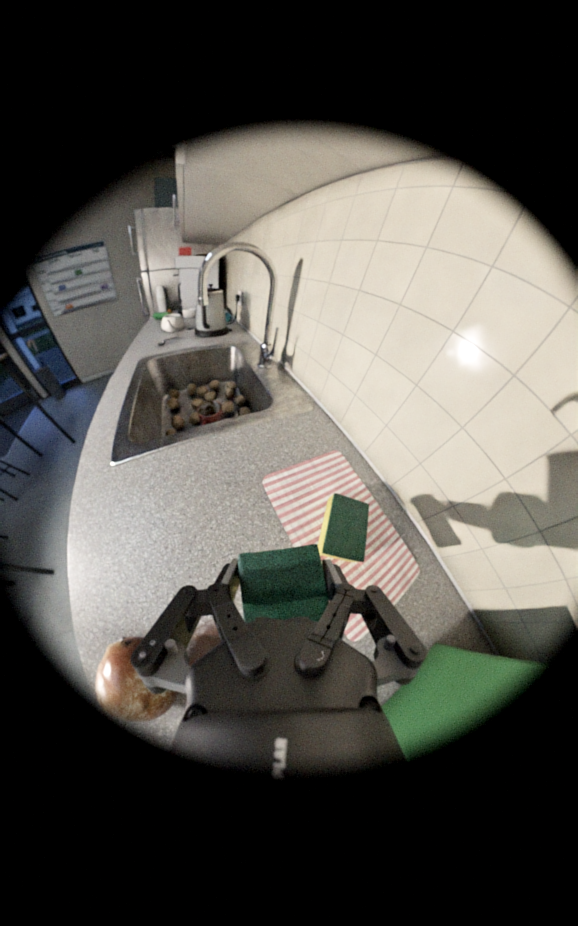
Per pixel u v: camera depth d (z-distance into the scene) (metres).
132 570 0.147
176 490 0.239
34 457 0.654
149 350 0.501
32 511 0.464
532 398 0.098
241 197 0.207
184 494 0.239
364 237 0.173
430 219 0.090
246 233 0.462
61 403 1.085
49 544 0.443
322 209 0.188
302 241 0.276
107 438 0.248
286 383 0.495
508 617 0.116
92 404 1.230
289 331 0.476
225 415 0.591
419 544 0.269
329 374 0.398
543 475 0.098
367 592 0.087
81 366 1.234
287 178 0.134
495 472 0.155
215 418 0.467
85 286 0.691
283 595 0.104
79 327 0.932
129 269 0.893
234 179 0.131
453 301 0.133
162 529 0.197
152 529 0.191
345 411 0.394
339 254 0.228
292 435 0.371
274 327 0.544
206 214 0.290
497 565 0.151
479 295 0.104
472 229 0.064
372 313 0.242
